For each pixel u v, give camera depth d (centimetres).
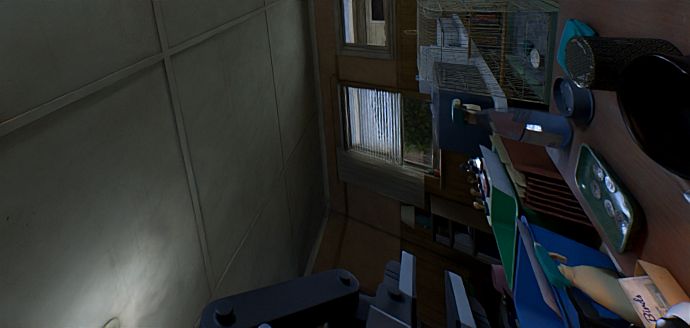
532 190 80.9
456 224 331.6
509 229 114.5
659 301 32.5
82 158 116.5
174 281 160.1
